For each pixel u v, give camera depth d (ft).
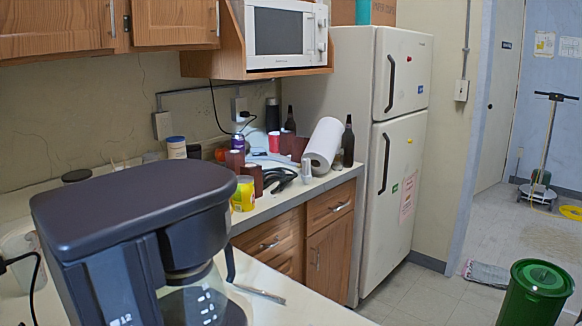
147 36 3.146
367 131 5.042
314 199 4.420
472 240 8.433
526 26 10.328
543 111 10.711
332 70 4.985
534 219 9.334
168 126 4.526
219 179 1.611
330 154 4.498
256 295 2.353
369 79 4.793
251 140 5.858
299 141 4.975
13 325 1.867
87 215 1.239
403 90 5.246
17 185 3.313
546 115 10.671
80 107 3.710
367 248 5.596
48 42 2.472
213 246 1.590
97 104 3.861
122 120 4.155
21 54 2.328
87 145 3.875
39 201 1.348
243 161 4.414
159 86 4.440
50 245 1.064
